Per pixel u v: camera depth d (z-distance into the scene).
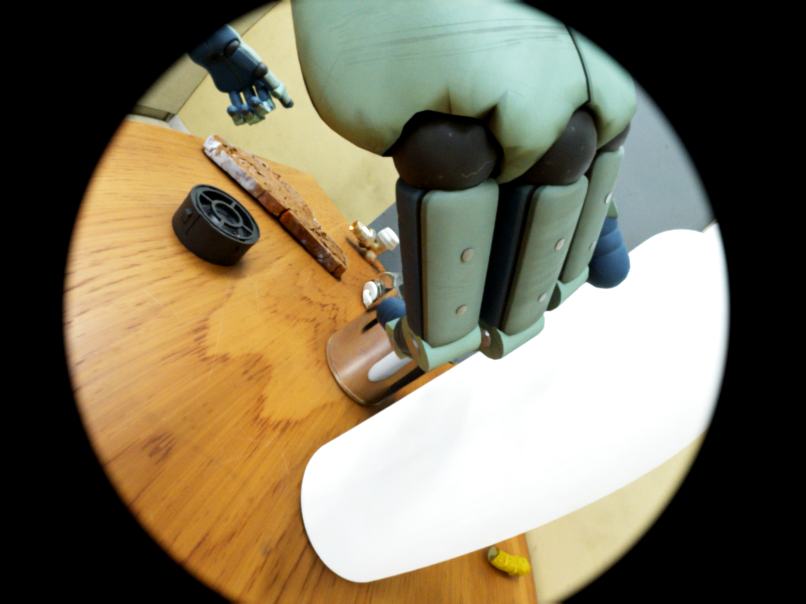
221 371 0.136
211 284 0.163
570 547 0.268
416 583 0.148
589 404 0.081
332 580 0.113
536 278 0.051
